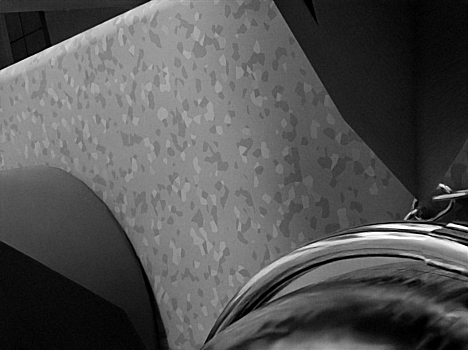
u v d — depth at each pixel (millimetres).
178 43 176
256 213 168
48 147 215
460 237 95
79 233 190
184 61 176
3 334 61
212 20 169
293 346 92
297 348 91
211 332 125
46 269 73
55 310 69
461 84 52
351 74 61
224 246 176
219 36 168
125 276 190
